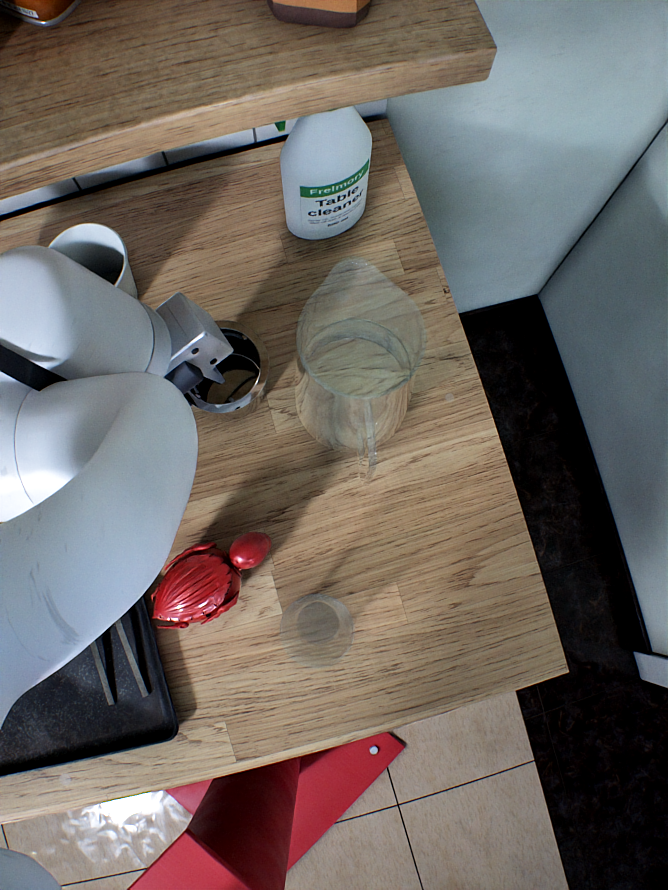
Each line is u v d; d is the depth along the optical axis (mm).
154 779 623
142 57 355
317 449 682
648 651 1464
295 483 676
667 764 1493
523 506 1599
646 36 717
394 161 740
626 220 1129
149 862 1438
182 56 355
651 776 1488
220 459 679
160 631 648
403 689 643
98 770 623
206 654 646
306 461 680
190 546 664
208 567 598
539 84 773
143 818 1457
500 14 636
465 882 1441
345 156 586
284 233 723
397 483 678
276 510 671
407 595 659
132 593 307
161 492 323
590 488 1583
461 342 704
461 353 702
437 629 653
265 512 671
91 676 635
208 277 712
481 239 1203
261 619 652
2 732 623
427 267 718
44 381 356
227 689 640
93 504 284
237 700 638
